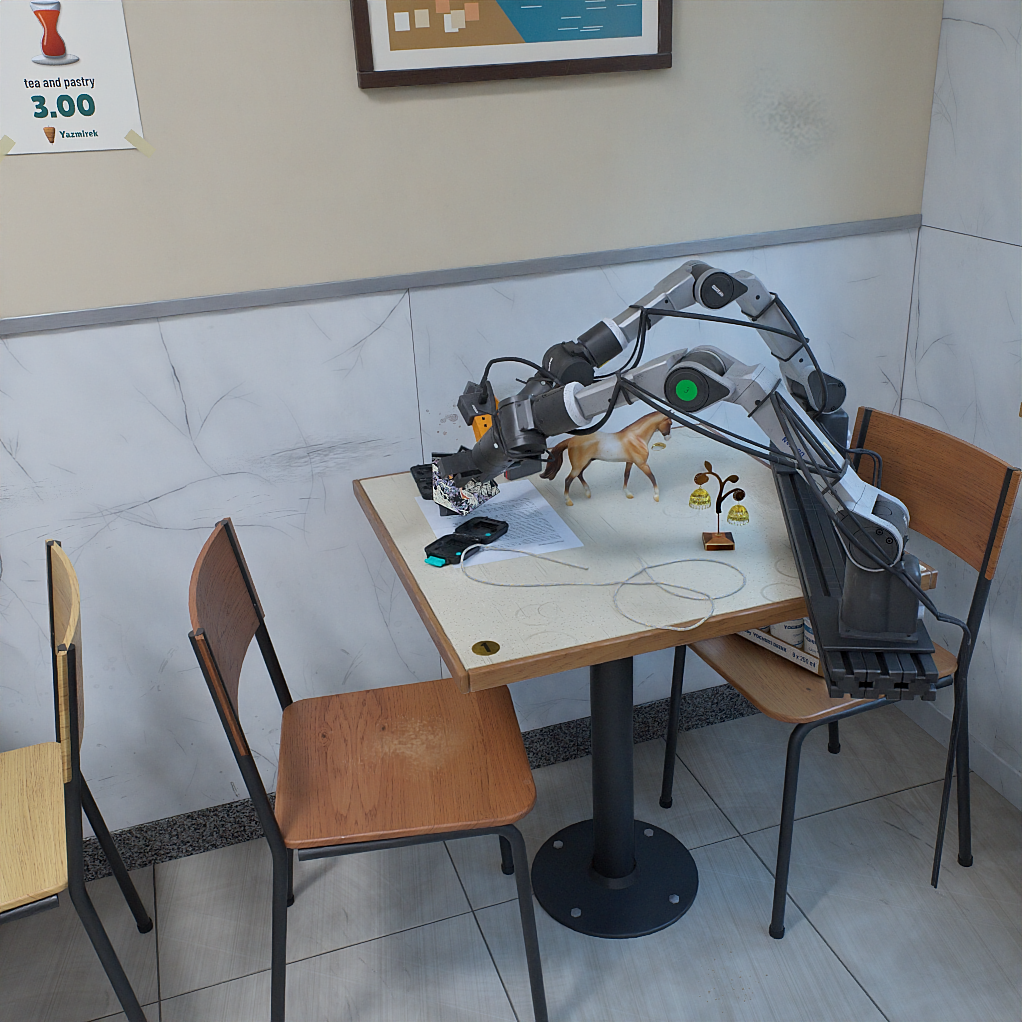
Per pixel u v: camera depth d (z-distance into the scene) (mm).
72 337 1778
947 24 2047
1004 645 2185
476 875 2117
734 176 2043
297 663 2132
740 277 1700
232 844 2229
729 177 2040
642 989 1851
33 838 1594
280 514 2005
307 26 1718
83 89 1651
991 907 1984
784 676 1885
